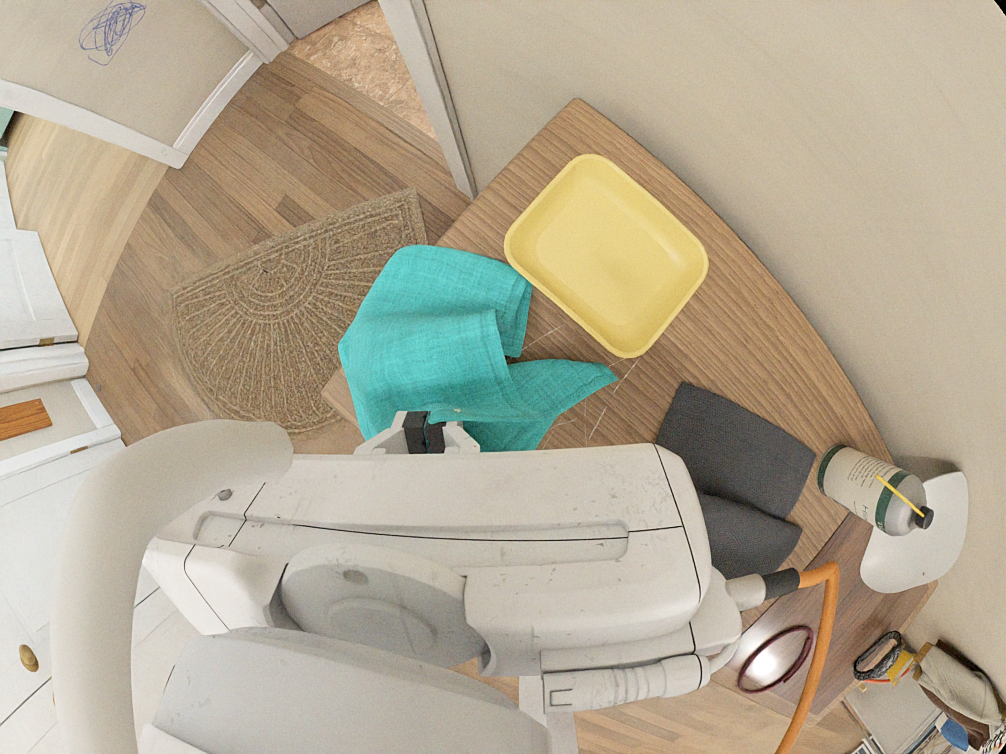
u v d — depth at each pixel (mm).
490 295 312
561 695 82
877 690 851
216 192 1078
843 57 99
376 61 1011
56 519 706
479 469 144
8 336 747
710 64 180
